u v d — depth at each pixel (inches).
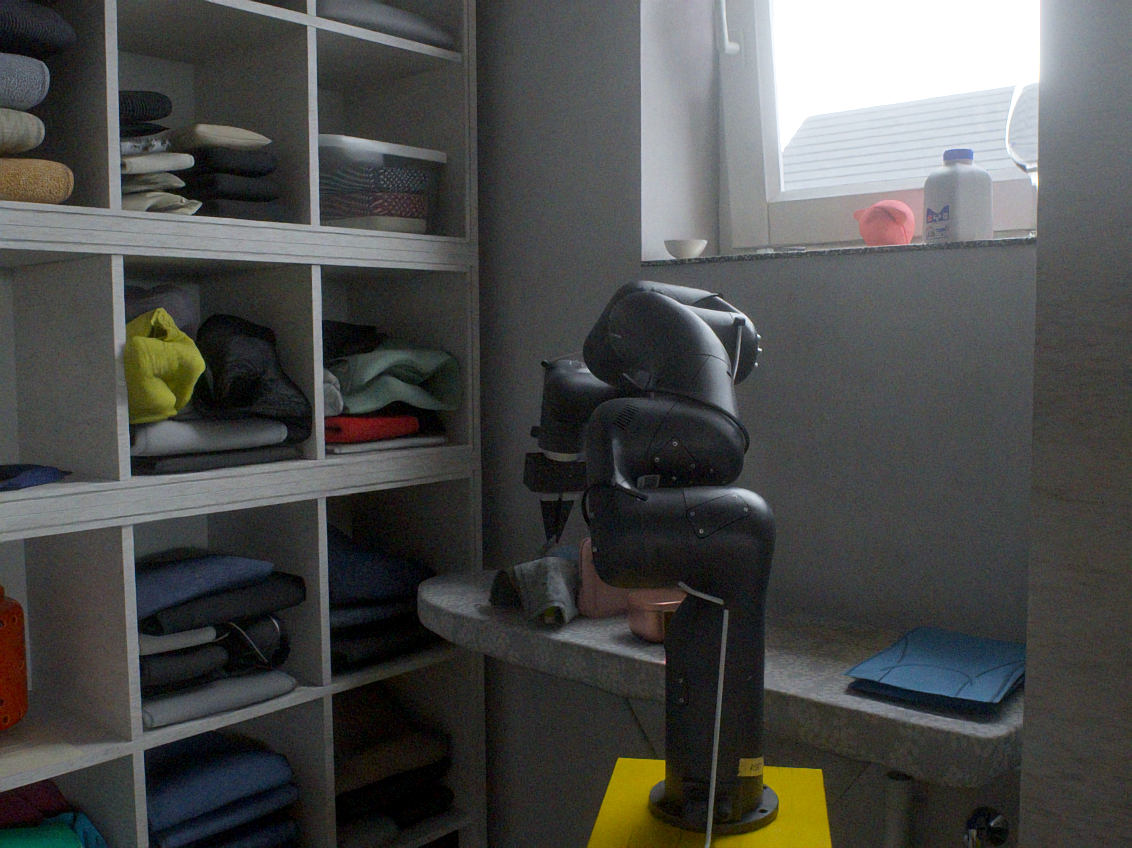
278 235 68.80
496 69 83.14
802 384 67.42
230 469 67.32
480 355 86.26
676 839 38.65
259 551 77.47
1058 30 27.24
